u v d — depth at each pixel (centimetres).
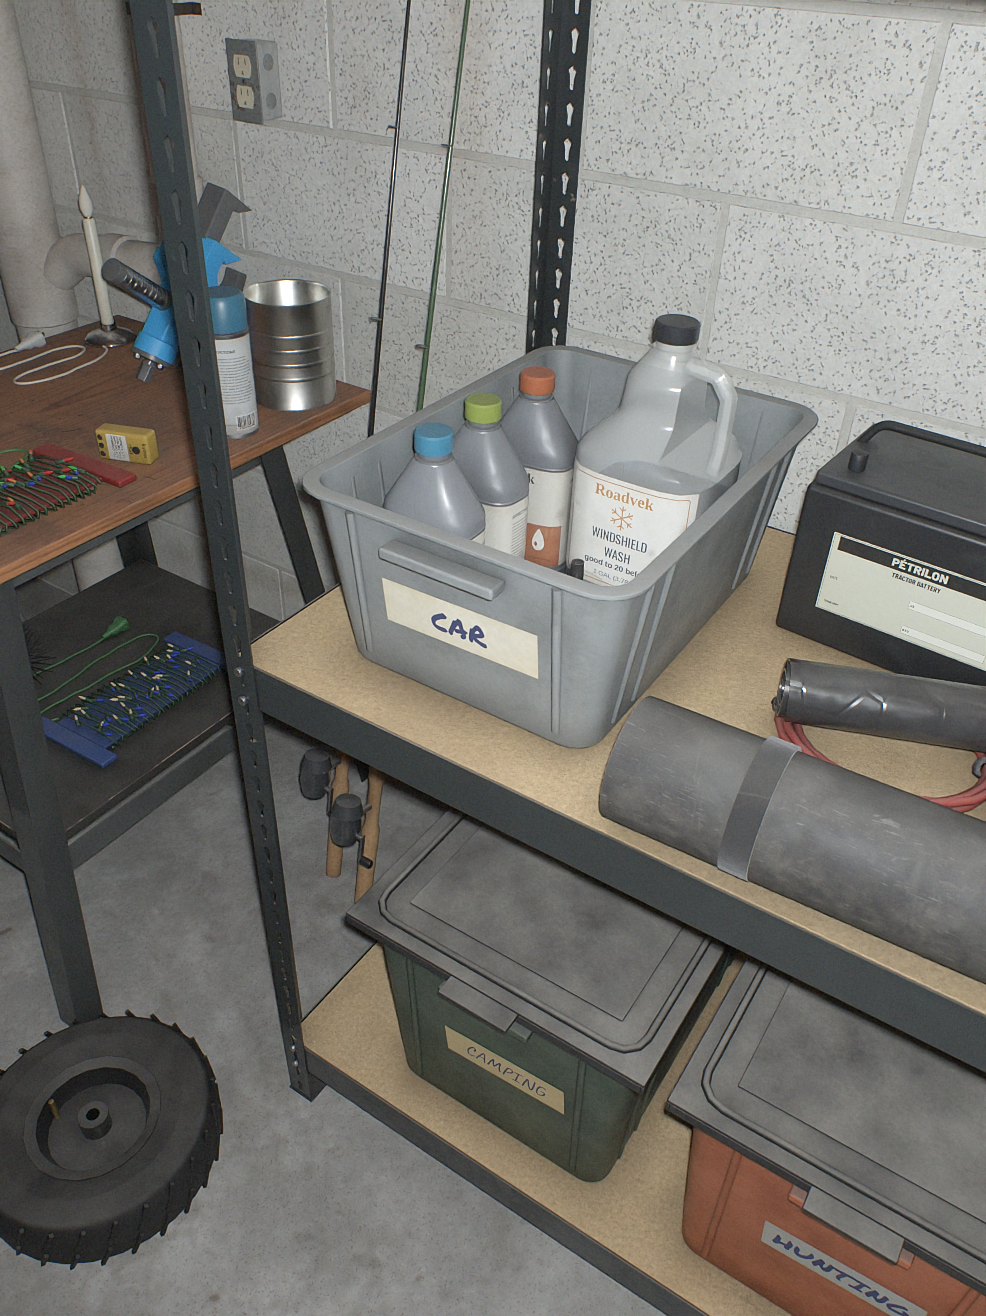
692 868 84.5
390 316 158.9
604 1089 113.4
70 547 125.2
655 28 117.5
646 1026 110.4
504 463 102.0
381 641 102.2
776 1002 113.4
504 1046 121.2
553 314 134.6
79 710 166.3
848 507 101.5
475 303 149.2
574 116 120.2
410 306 155.9
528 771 93.3
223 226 160.0
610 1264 124.7
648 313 135.1
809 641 111.5
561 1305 130.2
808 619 110.3
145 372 161.4
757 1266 116.0
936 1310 100.3
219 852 190.2
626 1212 127.3
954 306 114.3
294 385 154.1
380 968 155.3
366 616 100.8
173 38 75.5
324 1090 152.9
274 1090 152.6
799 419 111.9
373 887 124.7
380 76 139.9
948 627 100.8
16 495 128.4
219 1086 152.8
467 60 131.9
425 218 146.9
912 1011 77.4
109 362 170.2
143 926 176.0
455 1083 135.0
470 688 98.4
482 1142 133.9
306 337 150.5
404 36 127.0
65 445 144.4
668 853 85.7
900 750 97.3
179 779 164.0
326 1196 140.3
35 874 146.5
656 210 127.8
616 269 134.6
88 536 126.9
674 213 126.7
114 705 167.2
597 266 135.8
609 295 136.9
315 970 170.0
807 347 125.7
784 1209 105.9
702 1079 105.4
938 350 117.5
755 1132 101.1
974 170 107.0
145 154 170.9
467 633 93.7
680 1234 125.3
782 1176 99.2
